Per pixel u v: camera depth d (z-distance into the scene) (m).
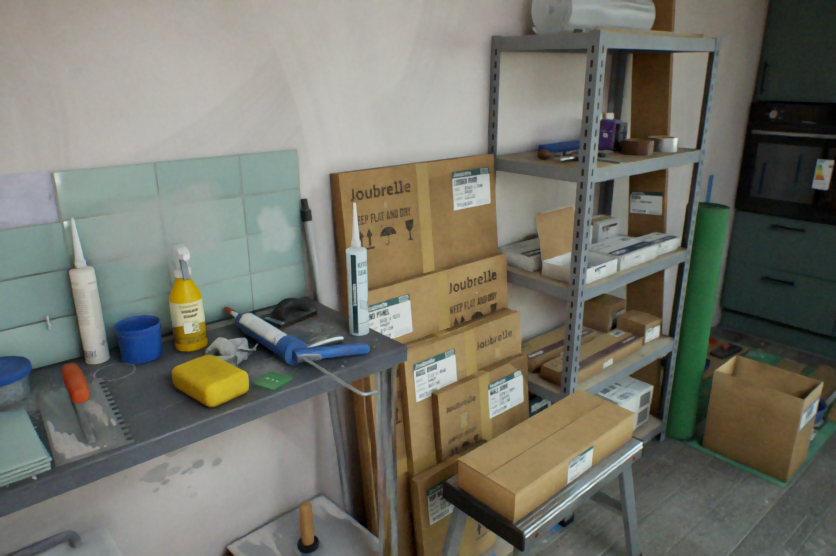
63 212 1.289
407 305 1.853
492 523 1.527
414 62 1.805
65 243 1.308
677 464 2.505
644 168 2.023
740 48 3.140
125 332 1.319
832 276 3.265
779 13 3.195
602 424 1.747
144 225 1.402
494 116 2.040
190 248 1.488
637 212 2.549
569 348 2.008
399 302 1.831
